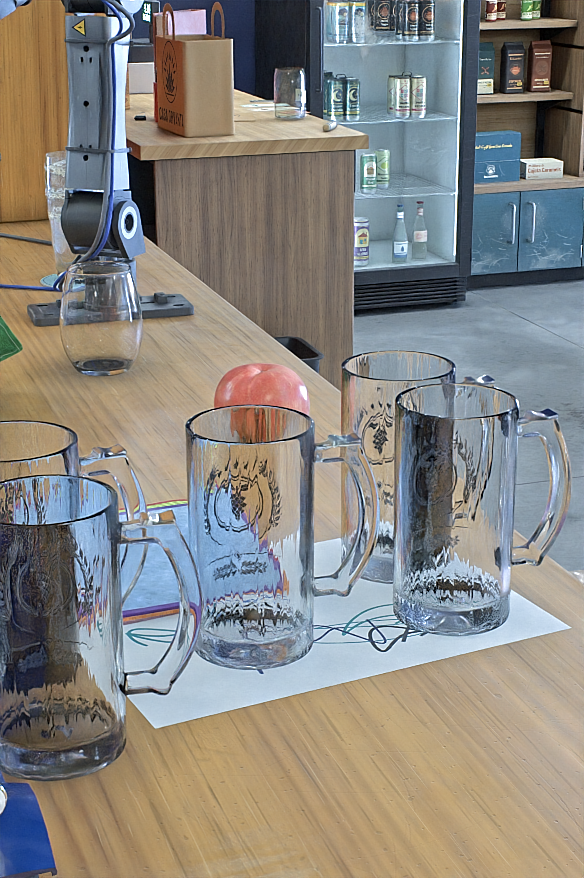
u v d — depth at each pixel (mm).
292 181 4402
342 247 4510
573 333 6036
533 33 6923
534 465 4580
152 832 808
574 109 6768
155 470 1339
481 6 6808
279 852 791
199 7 6434
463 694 950
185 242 4355
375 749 888
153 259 2174
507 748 889
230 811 827
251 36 6539
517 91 6747
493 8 6579
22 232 2364
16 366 1654
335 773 863
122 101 1783
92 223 1791
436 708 934
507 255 6719
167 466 1349
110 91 1747
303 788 848
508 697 947
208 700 944
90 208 1793
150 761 876
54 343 1743
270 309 4496
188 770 867
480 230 6643
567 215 6754
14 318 1854
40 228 2395
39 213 2450
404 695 949
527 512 4217
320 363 4597
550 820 818
